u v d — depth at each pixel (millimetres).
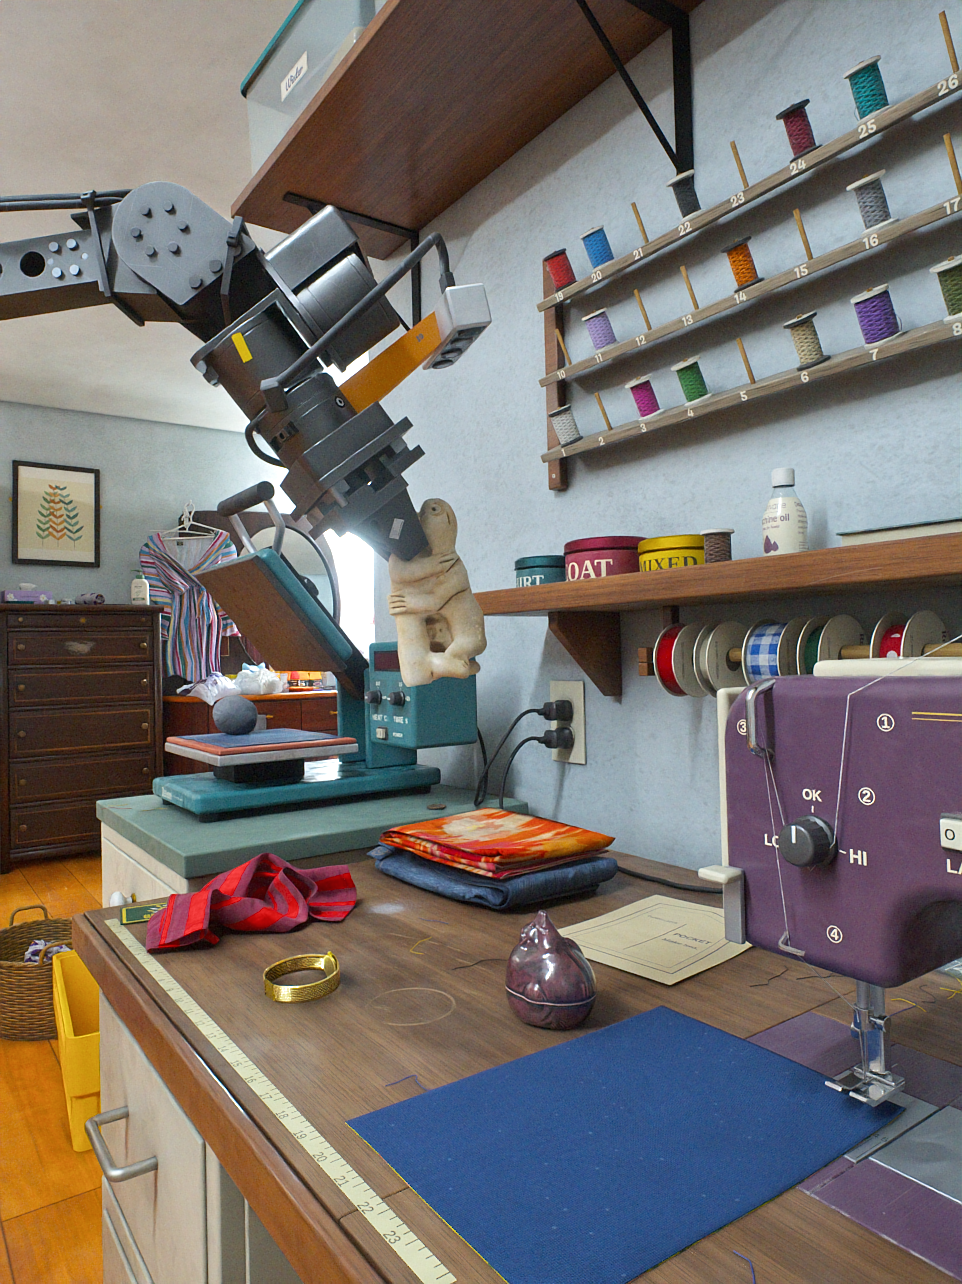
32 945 2413
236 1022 609
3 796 4137
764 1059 533
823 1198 399
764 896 470
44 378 4229
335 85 1127
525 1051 554
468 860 876
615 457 1123
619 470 1117
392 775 1301
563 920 820
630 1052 546
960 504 765
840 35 857
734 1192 404
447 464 1455
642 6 996
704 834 1007
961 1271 351
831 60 865
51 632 4286
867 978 423
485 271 1359
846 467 855
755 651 818
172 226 496
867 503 837
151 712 4550
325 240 496
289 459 518
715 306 924
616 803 1127
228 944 775
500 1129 462
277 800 1193
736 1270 355
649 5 995
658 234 1058
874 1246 367
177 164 2431
